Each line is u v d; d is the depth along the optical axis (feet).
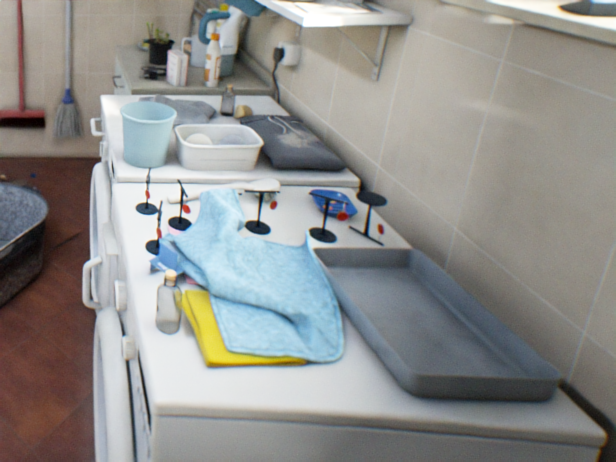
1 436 5.496
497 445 2.593
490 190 3.432
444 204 3.799
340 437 2.606
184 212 3.724
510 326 3.340
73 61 10.315
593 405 2.908
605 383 2.844
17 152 10.956
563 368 3.044
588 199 2.873
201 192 3.773
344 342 2.930
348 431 2.594
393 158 4.310
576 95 2.922
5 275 6.927
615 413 2.811
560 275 3.028
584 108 2.884
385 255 3.444
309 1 4.623
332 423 2.586
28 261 7.278
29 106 10.626
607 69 2.781
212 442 2.635
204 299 3.126
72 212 9.089
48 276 7.604
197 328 2.925
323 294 3.212
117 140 5.205
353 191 4.344
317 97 5.471
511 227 3.300
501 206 3.360
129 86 6.647
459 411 2.605
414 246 4.104
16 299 7.193
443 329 3.038
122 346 3.136
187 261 3.400
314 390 2.659
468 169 3.591
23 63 10.337
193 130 4.944
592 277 2.871
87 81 10.445
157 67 7.244
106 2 9.940
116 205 4.114
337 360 2.823
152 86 6.526
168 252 3.288
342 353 2.864
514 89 3.263
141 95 6.375
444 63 3.785
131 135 4.611
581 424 2.589
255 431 2.609
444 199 3.798
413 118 4.082
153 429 2.628
